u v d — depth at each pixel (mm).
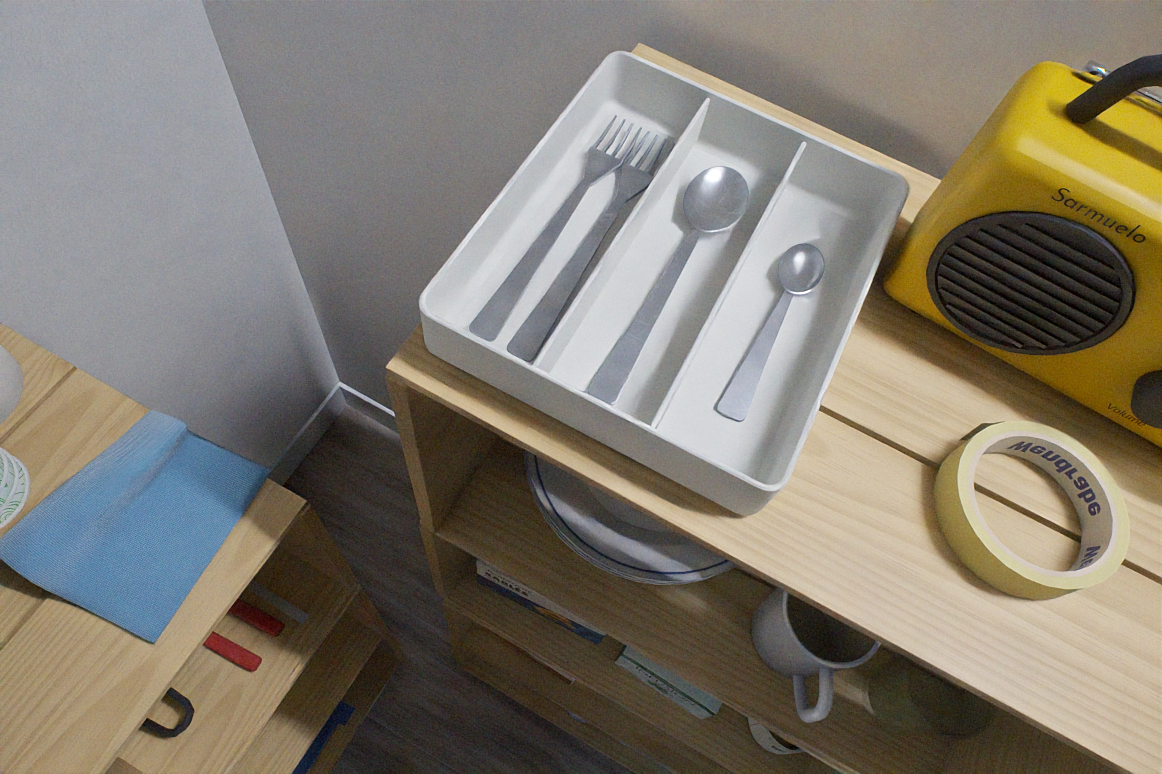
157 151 895
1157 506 444
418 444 509
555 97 704
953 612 402
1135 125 377
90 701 605
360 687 1451
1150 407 408
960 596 406
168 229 971
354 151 932
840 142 549
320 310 1382
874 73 540
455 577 937
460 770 1415
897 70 531
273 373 1378
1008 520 429
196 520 670
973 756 611
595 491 700
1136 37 447
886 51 524
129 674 616
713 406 438
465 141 816
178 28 838
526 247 474
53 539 610
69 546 617
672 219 497
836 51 541
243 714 873
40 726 593
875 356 469
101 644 624
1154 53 449
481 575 921
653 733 1192
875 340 475
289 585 941
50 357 730
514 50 684
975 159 387
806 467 430
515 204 463
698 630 673
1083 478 427
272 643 910
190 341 1120
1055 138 367
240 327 1217
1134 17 440
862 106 564
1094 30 455
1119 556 399
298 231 1177
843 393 455
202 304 1104
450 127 810
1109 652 402
